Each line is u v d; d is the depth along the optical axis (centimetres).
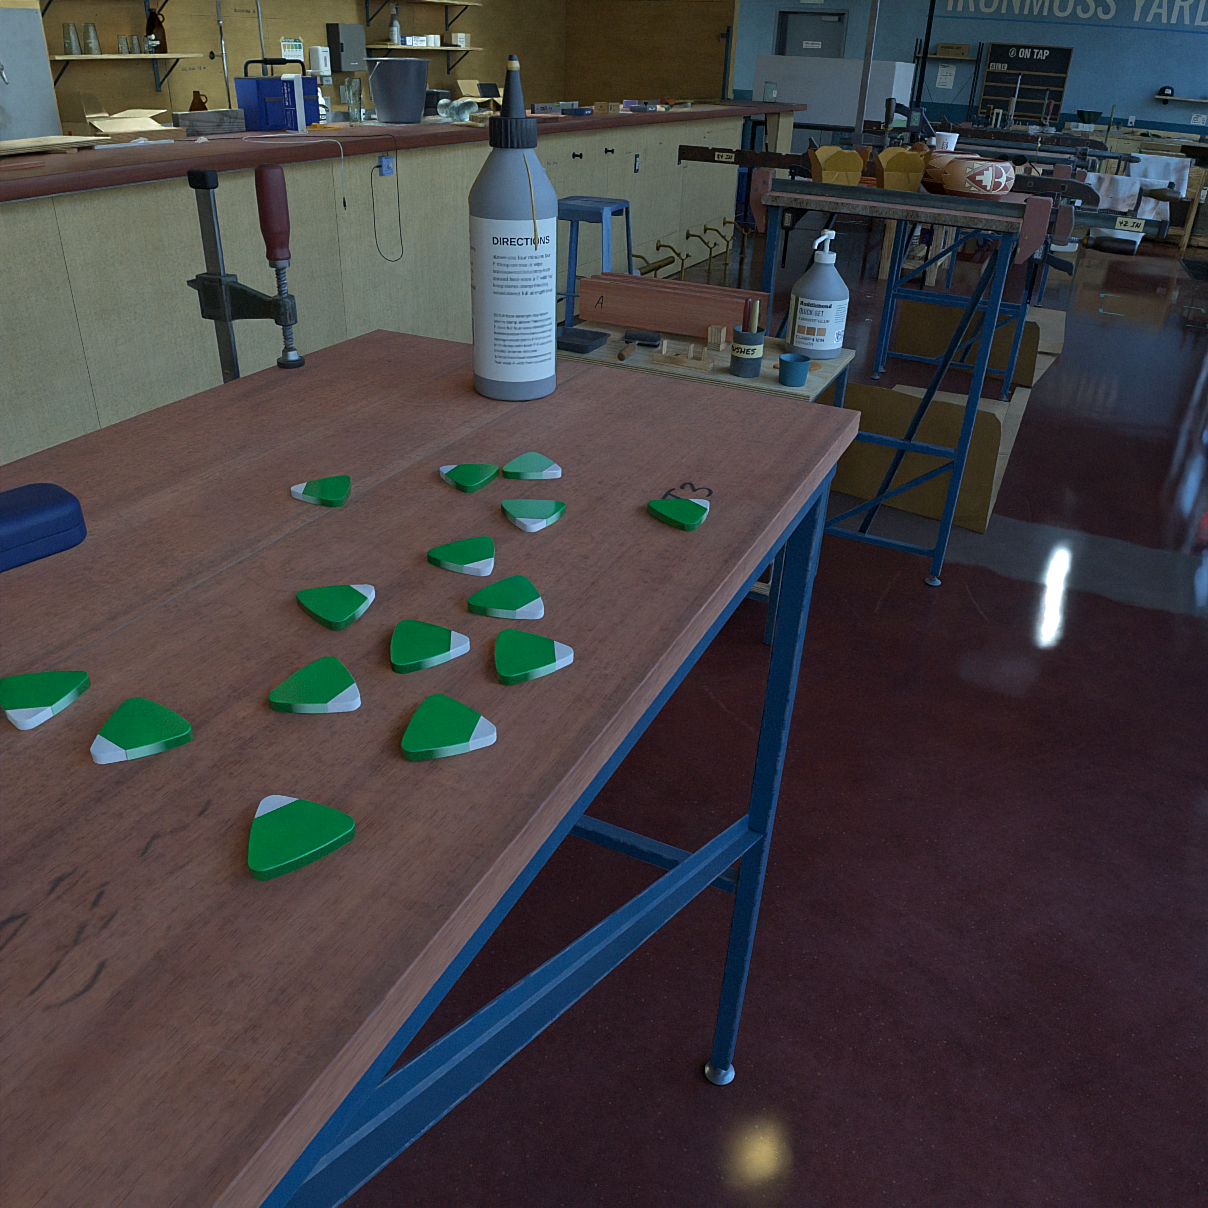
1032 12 1132.5
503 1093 145.6
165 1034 34.7
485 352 96.6
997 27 1156.0
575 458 85.5
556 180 512.7
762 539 73.7
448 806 46.1
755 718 231.5
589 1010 159.2
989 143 485.3
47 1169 30.0
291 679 53.5
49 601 61.4
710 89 868.0
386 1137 46.1
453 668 56.3
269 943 38.6
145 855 42.5
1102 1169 136.3
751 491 80.4
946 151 278.4
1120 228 232.7
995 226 237.9
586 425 93.0
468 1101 144.2
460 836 44.4
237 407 94.9
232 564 66.5
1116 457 397.2
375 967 37.8
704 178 701.4
